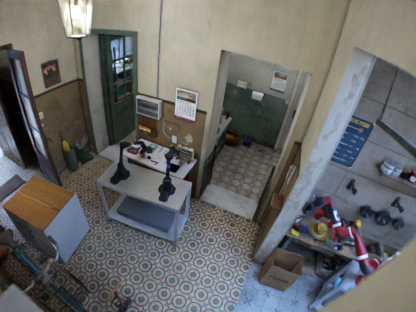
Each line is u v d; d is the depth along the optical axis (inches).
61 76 121.74
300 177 73.85
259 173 171.63
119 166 104.65
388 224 93.02
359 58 46.95
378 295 14.14
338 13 61.72
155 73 108.70
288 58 78.89
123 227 120.52
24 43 90.59
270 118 187.73
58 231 88.66
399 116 68.51
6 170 140.61
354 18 49.42
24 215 81.79
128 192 99.56
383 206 90.03
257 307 91.46
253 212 139.68
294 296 95.96
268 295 96.48
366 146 81.33
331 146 63.12
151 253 110.12
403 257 13.23
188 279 100.98
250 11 75.09
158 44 98.45
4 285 49.24
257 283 101.57
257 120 194.24
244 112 195.70
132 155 123.00
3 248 90.48
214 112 111.84
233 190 154.06
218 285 99.73
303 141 91.27
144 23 95.70
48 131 126.94
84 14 105.72
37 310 21.08
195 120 113.79
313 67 76.31
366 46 36.65
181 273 103.17
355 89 51.48
